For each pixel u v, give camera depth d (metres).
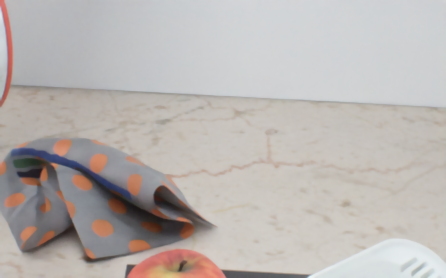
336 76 0.974
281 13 0.948
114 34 0.958
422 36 0.957
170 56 0.967
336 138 0.911
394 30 0.954
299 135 0.913
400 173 0.856
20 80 0.978
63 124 0.907
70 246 0.724
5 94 0.623
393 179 0.845
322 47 0.962
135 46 0.963
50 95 0.963
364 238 0.757
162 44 0.962
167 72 0.973
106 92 0.977
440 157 0.888
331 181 0.836
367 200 0.810
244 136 0.905
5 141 0.870
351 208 0.797
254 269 0.710
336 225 0.772
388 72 0.972
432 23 0.951
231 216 0.775
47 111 0.930
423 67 0.970
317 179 0.838
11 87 0.975
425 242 0.756
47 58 0.968
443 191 0.831
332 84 0.977
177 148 0.876
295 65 0.970
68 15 0.950
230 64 0.970
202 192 0.807
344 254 0.735
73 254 0.715
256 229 0.760
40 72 0.974
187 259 0.609
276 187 0.821
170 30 0.956
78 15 0.950
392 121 0.952
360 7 0.945
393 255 0.634
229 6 0.946
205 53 0.965
